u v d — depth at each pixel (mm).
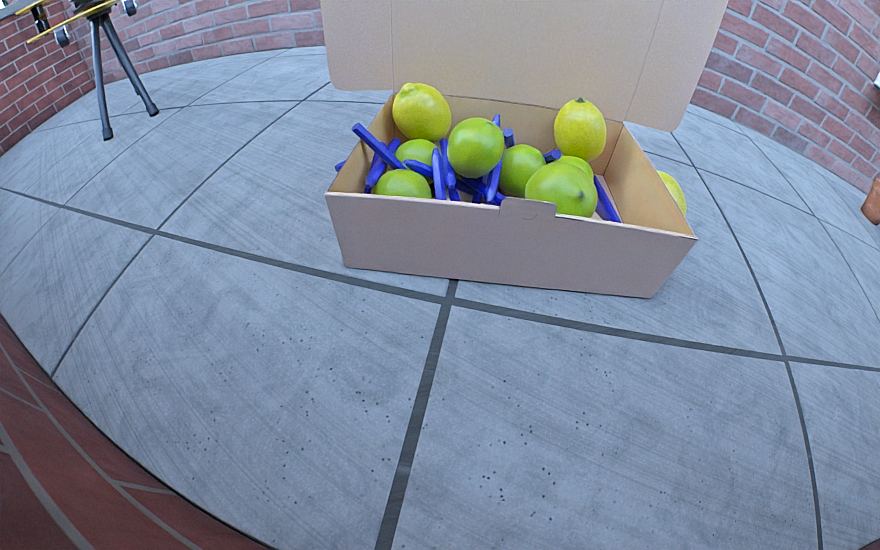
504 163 383
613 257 284
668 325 309
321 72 796
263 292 308
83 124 735
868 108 572
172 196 412
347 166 299
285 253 344
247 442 212
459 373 269
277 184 428
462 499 202
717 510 182
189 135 555
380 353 277
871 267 425
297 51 1009
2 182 503
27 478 50
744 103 829
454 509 197
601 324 308
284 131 540
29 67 700
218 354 258
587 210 259
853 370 255
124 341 247
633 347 291
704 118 836
